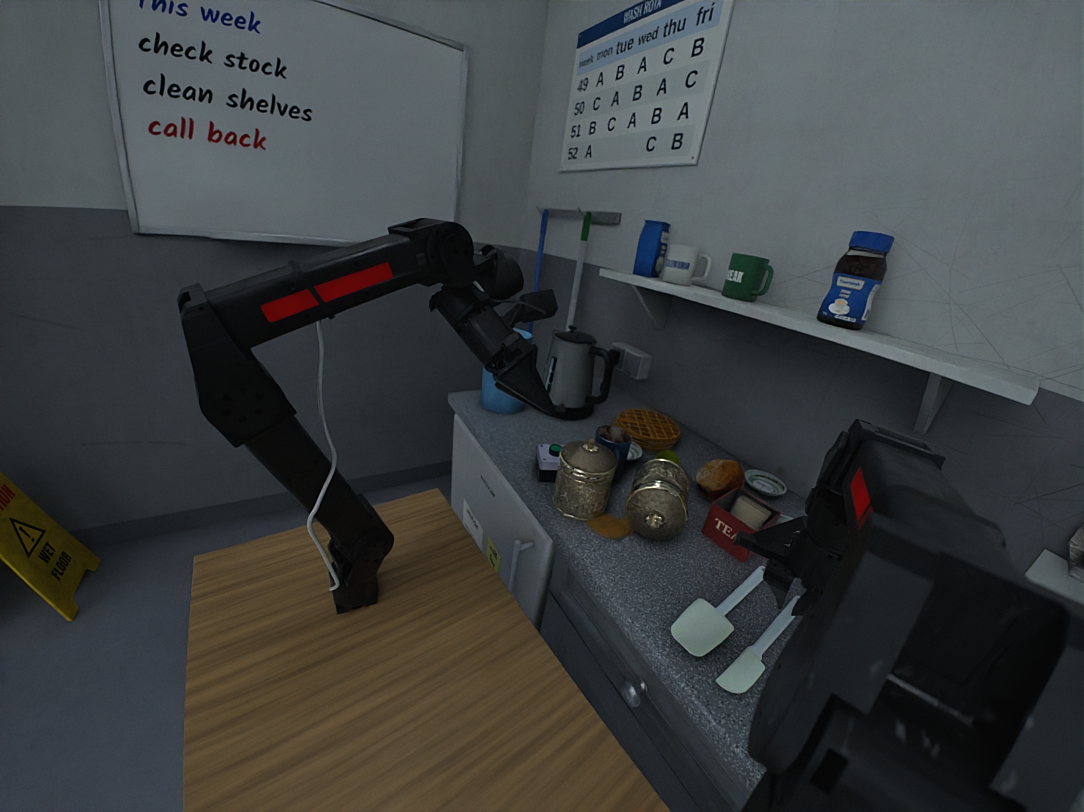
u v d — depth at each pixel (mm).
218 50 1011
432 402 1930
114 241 1068
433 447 2045
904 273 654
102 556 1324
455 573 594
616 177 1247
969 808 102
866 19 632
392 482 1992
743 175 887
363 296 366
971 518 165
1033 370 525
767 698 163
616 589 547
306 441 379
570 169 1439
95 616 1125
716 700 419
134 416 1276
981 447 588
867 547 130
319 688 414
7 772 729
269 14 1036
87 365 1146
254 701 388
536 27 1457
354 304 364
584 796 362
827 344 780
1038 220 497
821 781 129
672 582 573
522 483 748
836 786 119
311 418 1636
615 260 1298
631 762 395
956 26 530
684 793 470
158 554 1388
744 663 452
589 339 1005
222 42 1008
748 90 845
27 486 1160
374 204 1424
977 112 533
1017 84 486
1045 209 488
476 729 405
